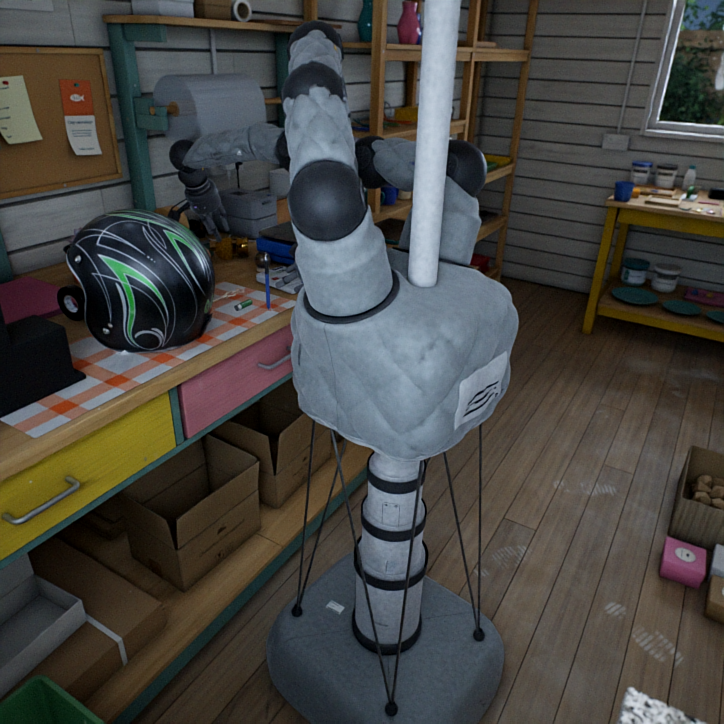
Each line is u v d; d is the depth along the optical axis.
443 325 0.946
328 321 0.957
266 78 2.202
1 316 0.942
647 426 2.681
